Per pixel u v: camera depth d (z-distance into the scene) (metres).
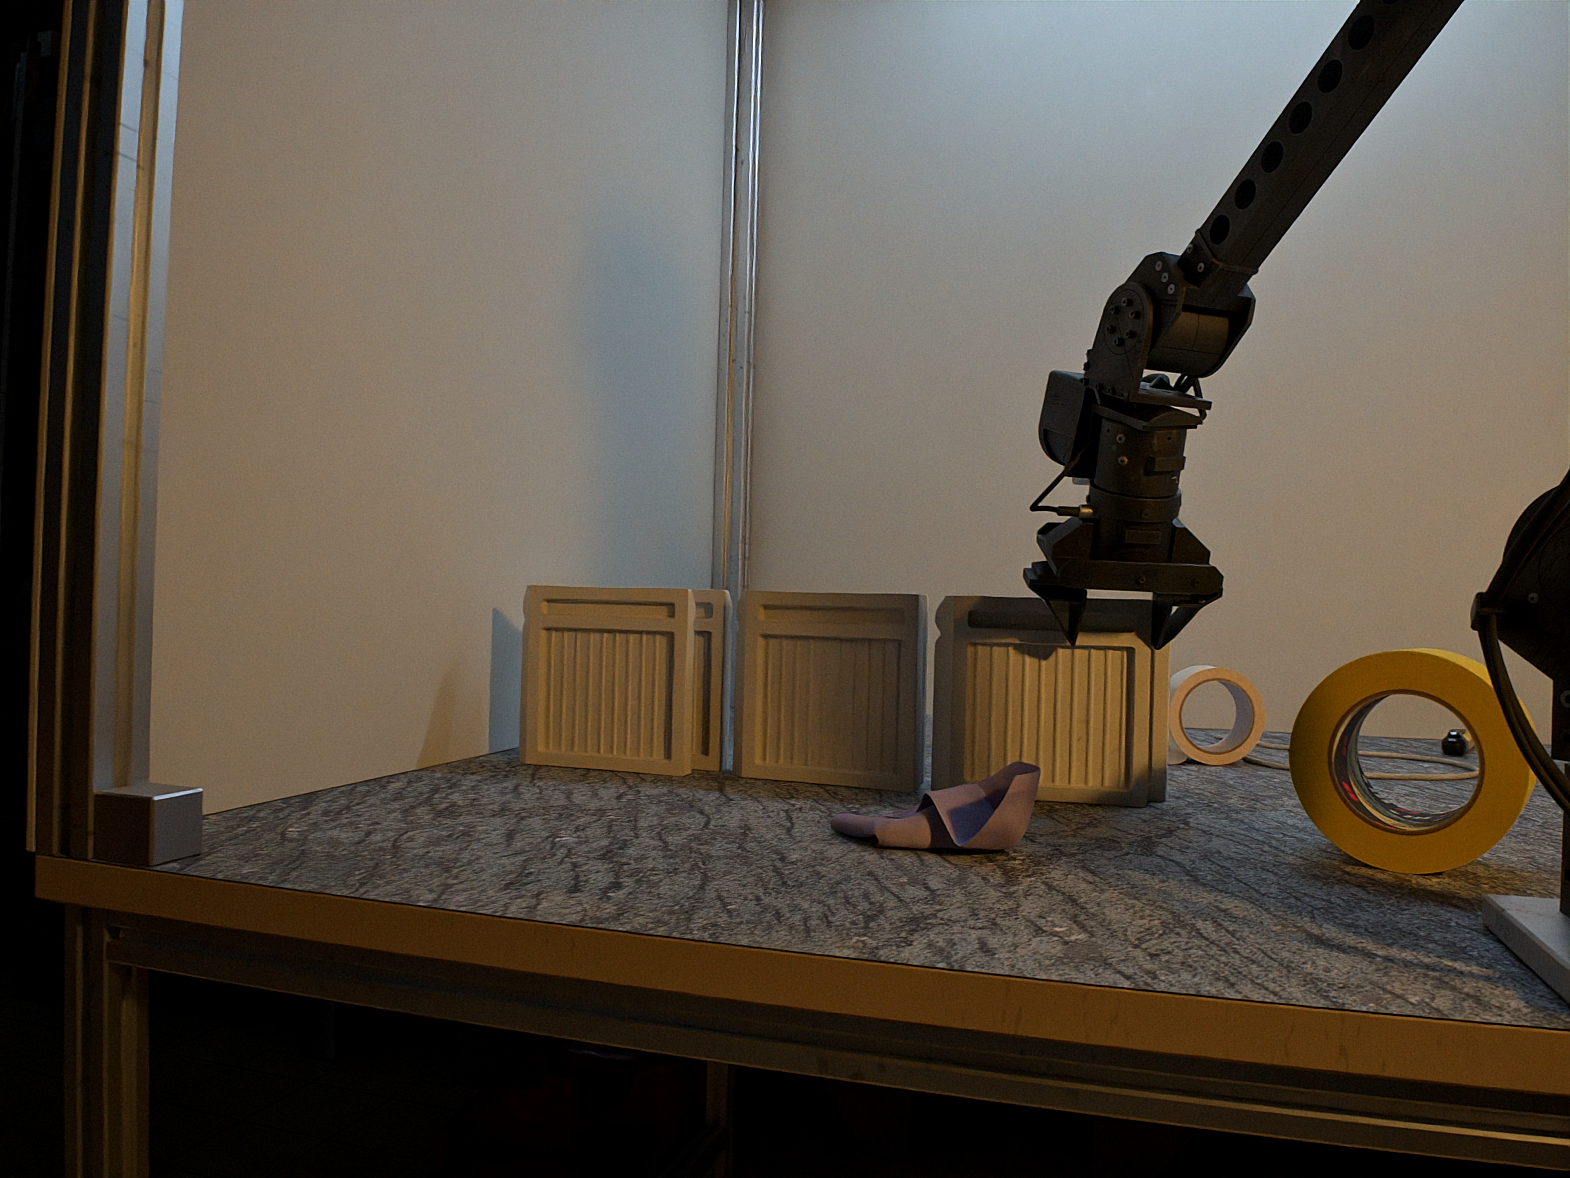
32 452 2.456
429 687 0.953
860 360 1.560
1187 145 1.442
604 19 1.226
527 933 0.517
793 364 1.587
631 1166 1.767
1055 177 1.489
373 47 0.860
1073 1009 0.448
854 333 1.563
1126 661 0.860
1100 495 0.801
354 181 0.845
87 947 0.612
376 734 0.887
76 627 0.598
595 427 1.232
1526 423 1.326
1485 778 0.621
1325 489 1.389
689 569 1.495
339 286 0.834
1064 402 0.838
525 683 0.994
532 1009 0.528
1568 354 1.314
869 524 1.552
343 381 0.841
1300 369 1.400
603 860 0.637
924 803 0.707
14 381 2.463
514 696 1.084
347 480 0.848
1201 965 0.471
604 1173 1.776
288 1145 1.883
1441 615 1.349
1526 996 0.434
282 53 0.768
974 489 1.512
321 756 0.827
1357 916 0.551
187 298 0.698
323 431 0.822
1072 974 0.457
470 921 0.526
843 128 1.573
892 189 1.551
